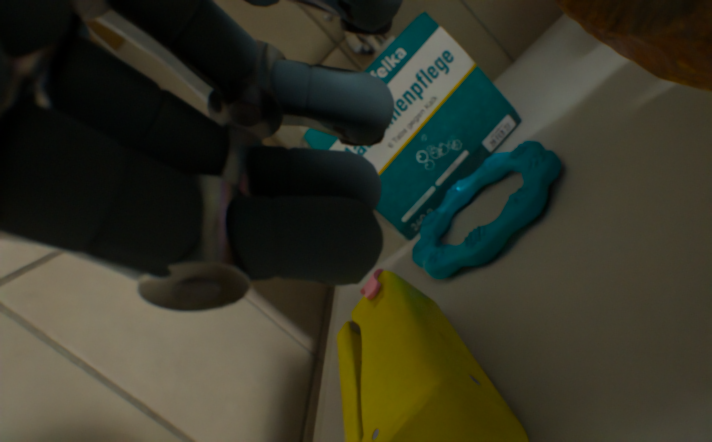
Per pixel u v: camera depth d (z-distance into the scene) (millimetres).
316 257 65
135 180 51
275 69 85
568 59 343
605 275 142
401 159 302
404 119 299
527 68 423
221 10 78
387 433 108
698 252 122
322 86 85
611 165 187
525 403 129
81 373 214
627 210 157
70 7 58
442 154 307
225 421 260
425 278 249
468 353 144
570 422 114
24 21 50
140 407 226
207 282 60
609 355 119
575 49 348
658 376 105
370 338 155
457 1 541
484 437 108
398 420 107
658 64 97
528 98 349
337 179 81
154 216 52
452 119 307
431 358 117
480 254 200
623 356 116
